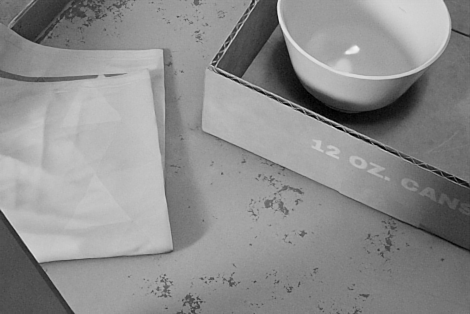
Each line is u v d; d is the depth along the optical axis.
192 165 0.520
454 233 0.489
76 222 0.485
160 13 0.594
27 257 0.235
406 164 0.466
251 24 0.533
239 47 0.528
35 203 0.493
